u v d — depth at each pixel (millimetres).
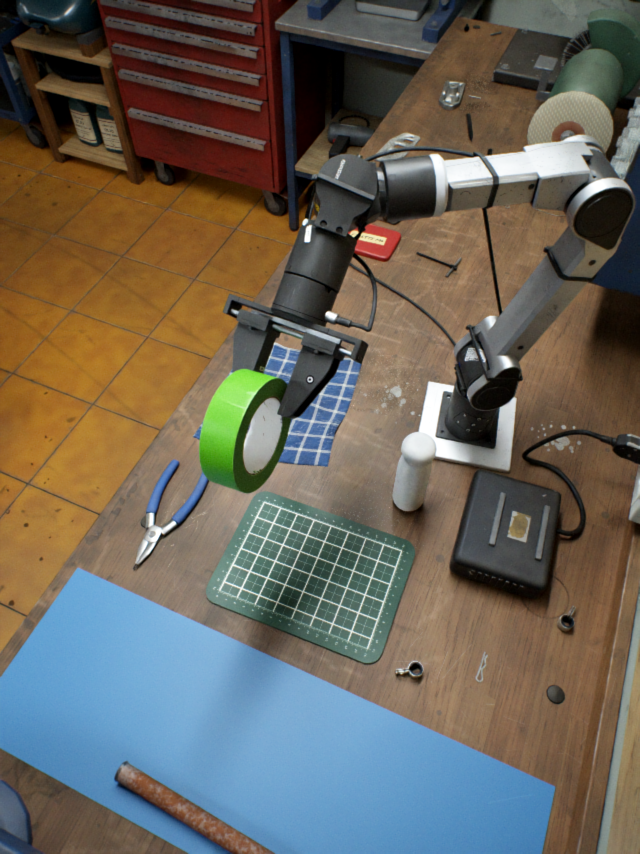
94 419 2119
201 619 819
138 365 2255
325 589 838
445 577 851
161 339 2327
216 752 729
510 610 825
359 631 806
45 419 2120
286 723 747
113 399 2168
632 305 1146
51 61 2681
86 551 873
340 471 946
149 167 2949
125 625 813
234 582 844
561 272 725
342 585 841
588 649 796
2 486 1972
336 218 598
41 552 1845
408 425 994
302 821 690
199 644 799
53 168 2946
